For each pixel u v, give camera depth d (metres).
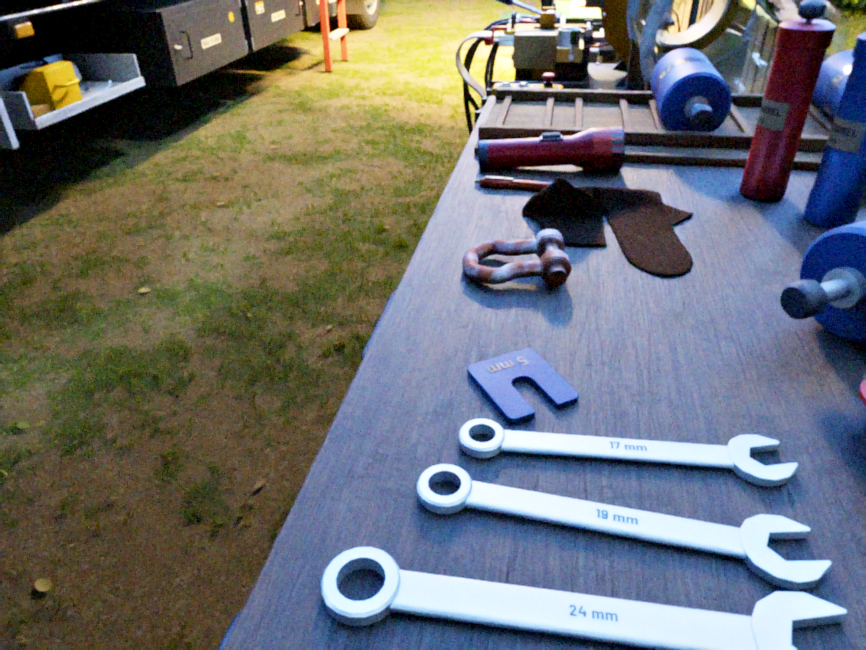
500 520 0.381
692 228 0.711
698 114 0.858
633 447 0.419
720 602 0.333
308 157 3.194
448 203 0.786
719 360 0.507
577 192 0.709
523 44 2.095
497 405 0.461
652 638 0.310
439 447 0.433
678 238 0.686
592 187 0.803
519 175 0.861
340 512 0.389
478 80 4.438
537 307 0.580
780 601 0.324
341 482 0.409
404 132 3.481
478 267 0.612
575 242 0.680
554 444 0.424
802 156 0.863
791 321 0.551
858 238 0.489
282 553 0.365
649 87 1.348
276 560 0.361
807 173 0.843
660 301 0.584
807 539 0.365
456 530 0.375
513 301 0.589
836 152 0.668
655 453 0.415
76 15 3.039
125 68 2.886
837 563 0.351
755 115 1.029
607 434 0.440
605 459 0.420
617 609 0.323
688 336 0.536
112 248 2.388
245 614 0.334
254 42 3.850
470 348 0.529
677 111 0.915
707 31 1.956
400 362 0.515
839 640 0.315
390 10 7.628
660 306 0.576
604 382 0.487
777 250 0.662
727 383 0.483
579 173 0.862
